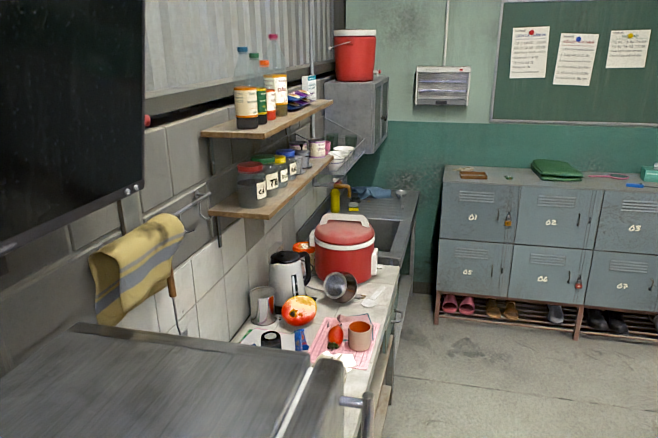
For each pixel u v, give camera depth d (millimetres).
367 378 1643
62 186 833
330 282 2145
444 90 3283
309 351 1783
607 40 3009
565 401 2712
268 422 756
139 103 991
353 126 2917
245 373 868
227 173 1742
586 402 2703
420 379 2897
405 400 2731
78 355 921
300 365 887
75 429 746
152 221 1241
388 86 3351
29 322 952
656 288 2996
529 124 3277
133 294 1124
